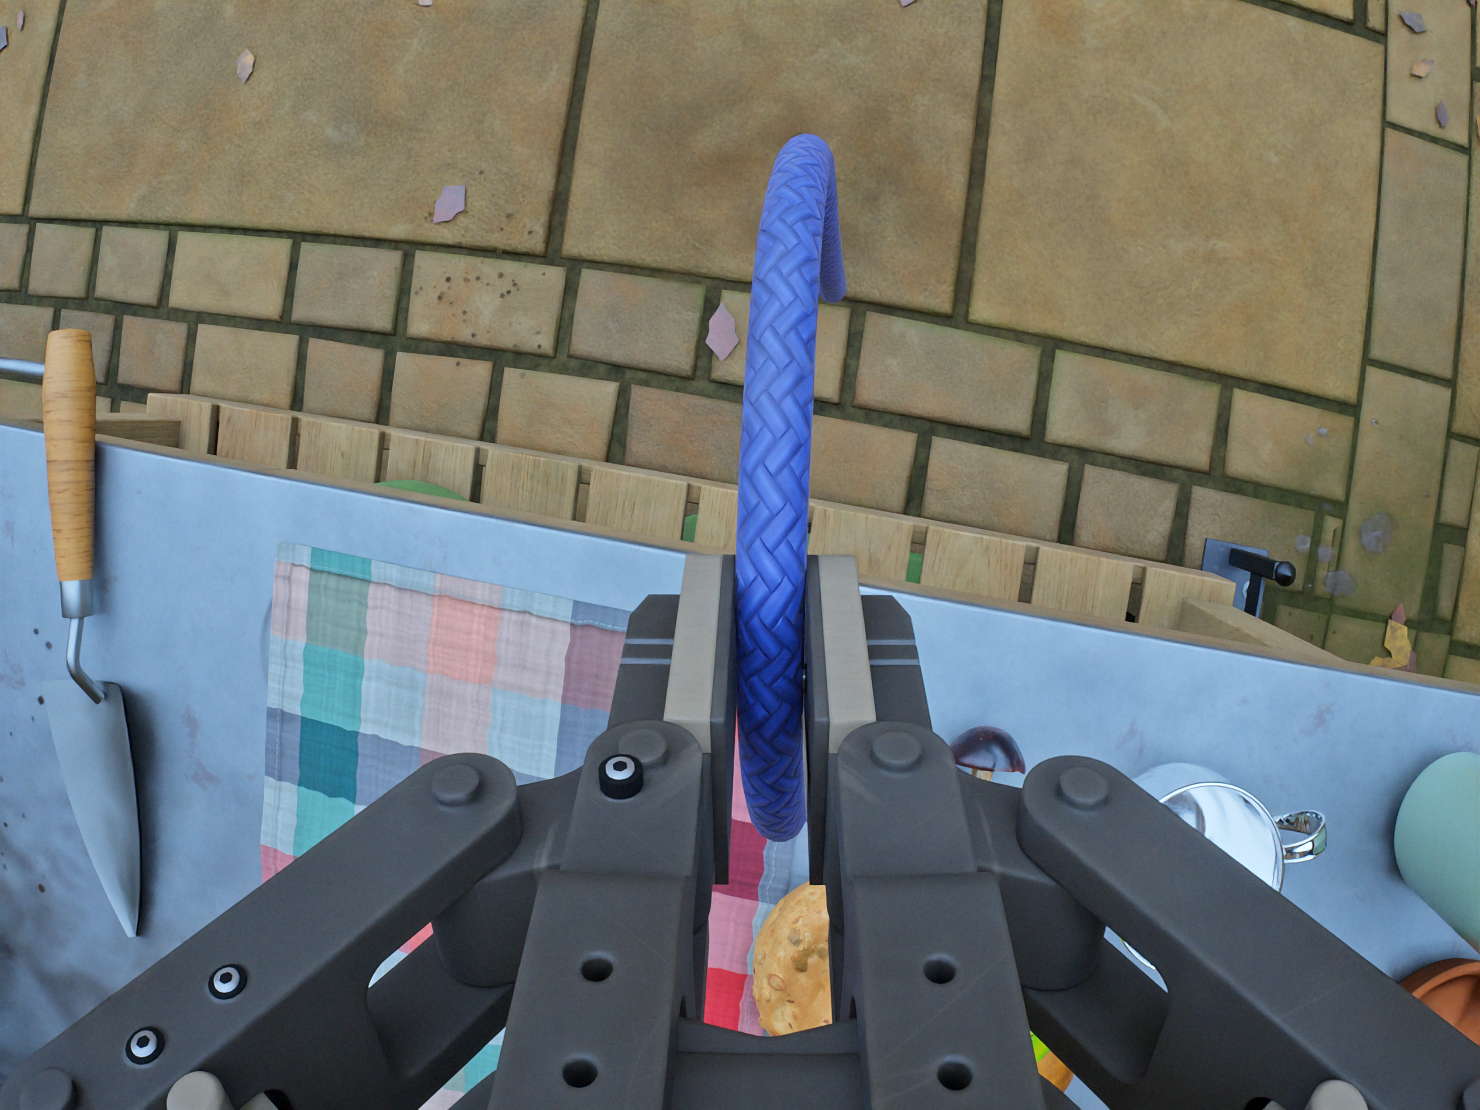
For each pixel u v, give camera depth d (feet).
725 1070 0.244
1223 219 3.972
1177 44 3.926
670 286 4.262
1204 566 4.080
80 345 1.534
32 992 1.737
